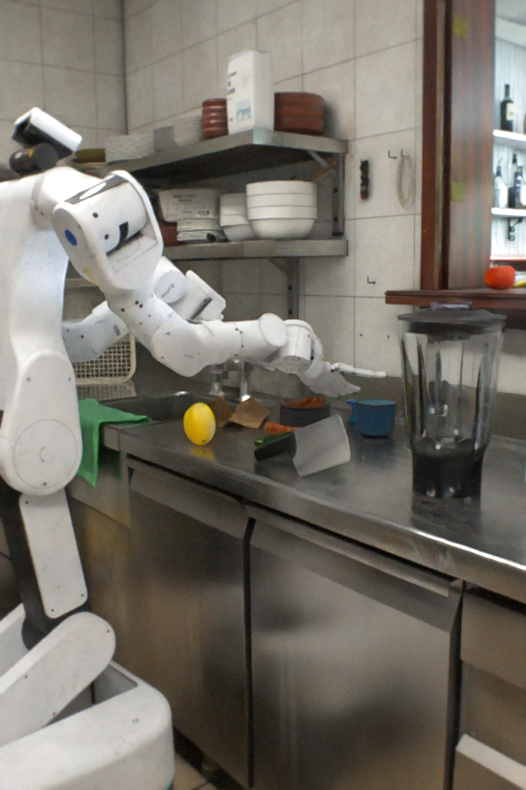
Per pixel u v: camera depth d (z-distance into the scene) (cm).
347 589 127.3
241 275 238.7
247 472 144.7
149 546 182.8
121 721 143.8
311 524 133.9
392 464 148.7
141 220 125.3
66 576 146.8
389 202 186.8
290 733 145.4
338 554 130.7
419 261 181.6
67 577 147.0
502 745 107.6
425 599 115.1
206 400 239.2
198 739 175.2
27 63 259.2
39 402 132.9
